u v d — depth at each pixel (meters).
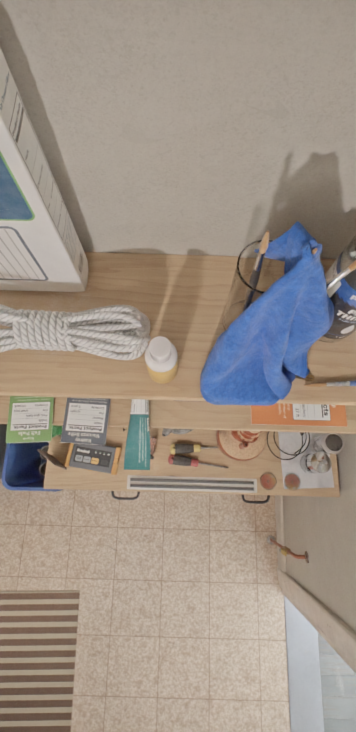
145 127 0.362
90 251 0.566
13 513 2.047
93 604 1.922
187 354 0.519
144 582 1.954
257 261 0.342
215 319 0.535
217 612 1.916
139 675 1.834
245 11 0.270
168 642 1.876
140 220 0.494
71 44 0.294
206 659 1.856
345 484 1.248
